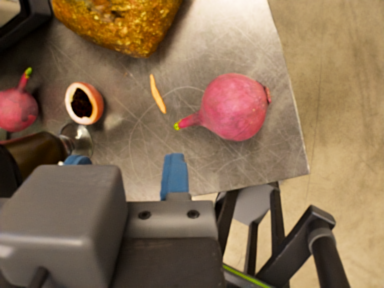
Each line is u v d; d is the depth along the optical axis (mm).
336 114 1091
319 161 1165
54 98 373
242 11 278
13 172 234
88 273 56
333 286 215
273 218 628
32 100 357
